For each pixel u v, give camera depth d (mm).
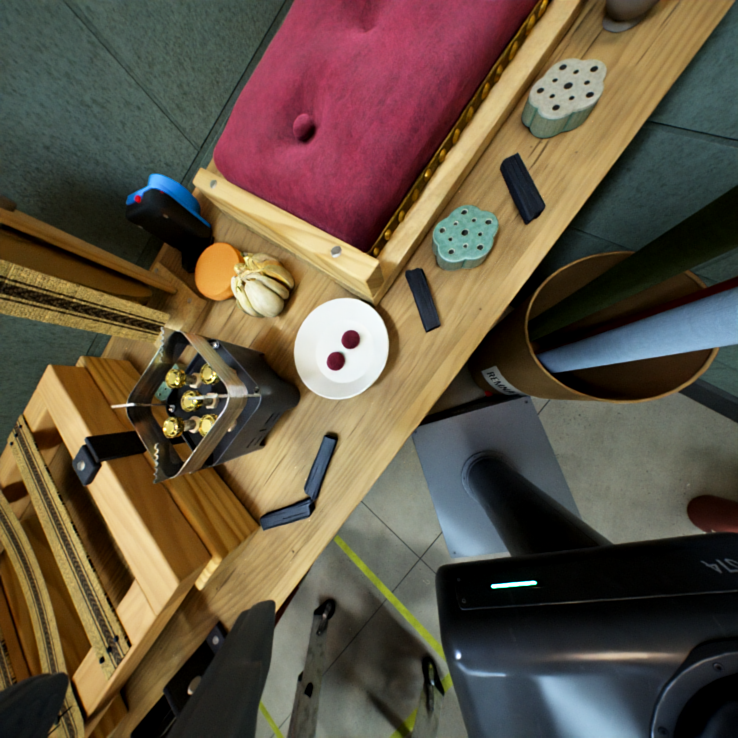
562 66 168
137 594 163
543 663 134
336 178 161
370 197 156
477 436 616
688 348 250
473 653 147
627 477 736
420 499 923
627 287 331
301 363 209
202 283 254
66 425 213
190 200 267
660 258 277
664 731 114
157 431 175
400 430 194
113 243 290
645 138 334
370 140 154
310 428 220
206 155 311
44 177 224
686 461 697
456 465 625
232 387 146
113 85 224
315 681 735
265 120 186
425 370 193
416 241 194
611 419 763
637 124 163
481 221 174
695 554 156
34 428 232
